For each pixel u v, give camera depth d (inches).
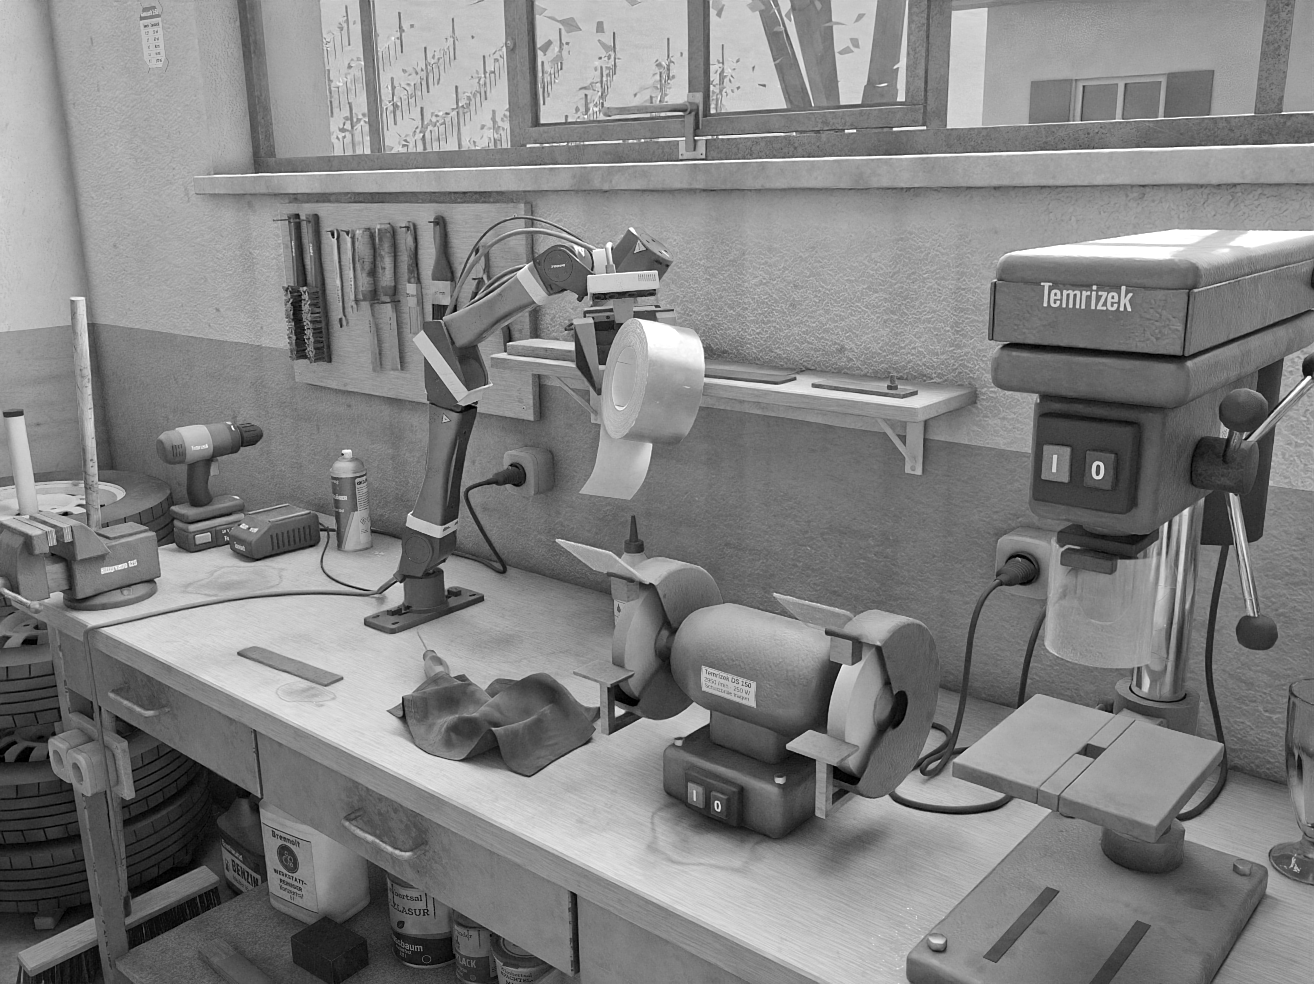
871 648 44.91
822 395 56.06
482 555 84.81
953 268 56.83
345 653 67.48
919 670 46.94
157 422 112.42
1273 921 41.98
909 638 45.83
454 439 68.67
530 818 49.69
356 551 86.09
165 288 106.21
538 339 71.81
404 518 90.06
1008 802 50.22
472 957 83.33
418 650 67.71
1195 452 34.79
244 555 84.85
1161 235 39.61
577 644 68.13
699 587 53.57
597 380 58.93
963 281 56.62
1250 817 48.70
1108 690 56.17
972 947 39.02
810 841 47.58
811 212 61.29
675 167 64.73
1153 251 32.19
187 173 99.71
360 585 78.81
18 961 91.32
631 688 51.87
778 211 62.57
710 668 48.87
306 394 95.24
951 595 60.53
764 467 66.69
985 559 58.87
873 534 62.82
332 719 59.21
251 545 83.65
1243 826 48.05
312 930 86.91
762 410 65.98
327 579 80.13
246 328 98.94
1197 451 34.77
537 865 48.19
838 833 48.11
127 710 75.70
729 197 64.37
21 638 99.97
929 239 57.34
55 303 113.99
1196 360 31.22
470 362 68.72
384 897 94.47
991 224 55.14
